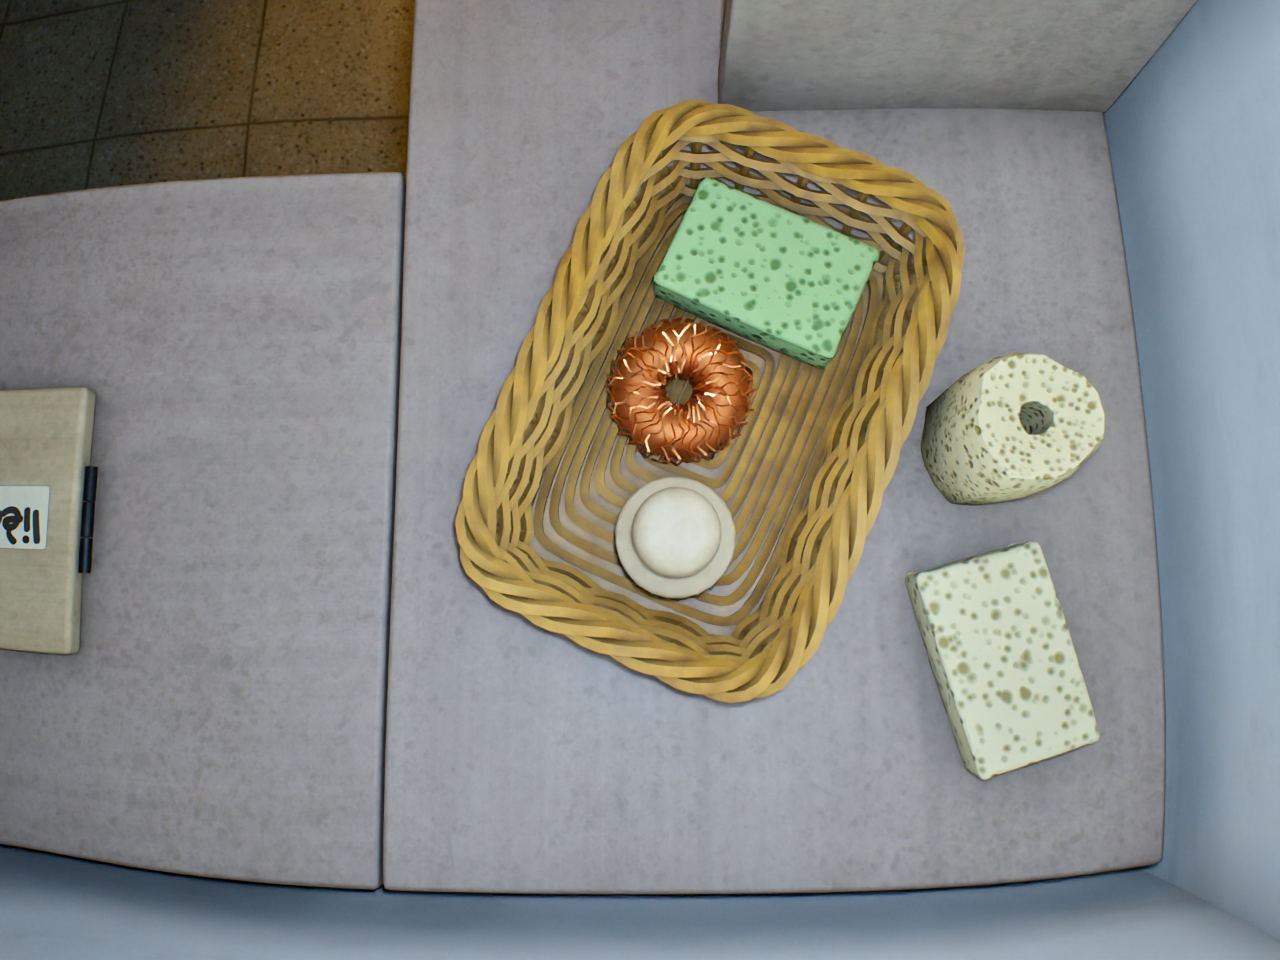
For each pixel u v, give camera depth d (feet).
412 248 1.682
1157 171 1.633
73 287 1.692
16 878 1.531
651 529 1.288
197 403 1.642
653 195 1.604
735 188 1.636
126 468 1.625
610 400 1.609
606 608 1.476
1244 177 1.342
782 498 1.569
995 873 1.458
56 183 4.906
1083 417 1.312
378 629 1.561
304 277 1.678
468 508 1.400
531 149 1.709
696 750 1.510
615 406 1.498
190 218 1.707
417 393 1.633
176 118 4.942
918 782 1.489
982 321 1.623
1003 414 1.319
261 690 1.549
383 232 1.689
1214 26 1.367
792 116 1.704
